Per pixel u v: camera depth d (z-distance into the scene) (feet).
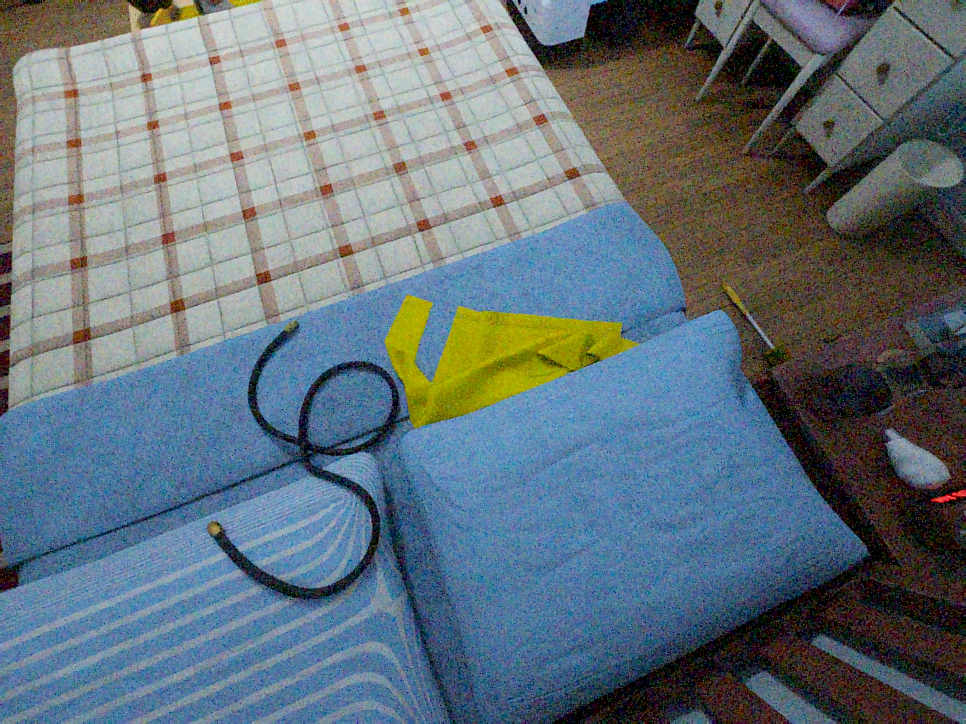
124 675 1.499
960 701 1.328
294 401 2.278
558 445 1.796
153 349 2.406
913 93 3.738
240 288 2.549
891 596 1.787
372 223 2.718
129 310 2.495
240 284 2.559
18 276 2.541
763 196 5.134
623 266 2.519
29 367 2.316
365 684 1.544
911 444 1.952
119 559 1.772
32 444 2.153
